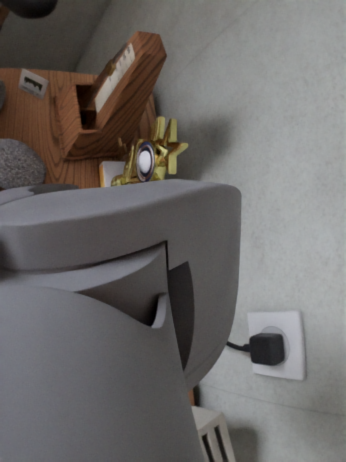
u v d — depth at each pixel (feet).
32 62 3.548
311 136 0.995
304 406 1.014
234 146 1.340
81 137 1.334
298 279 1.077
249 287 1.296
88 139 1.371
